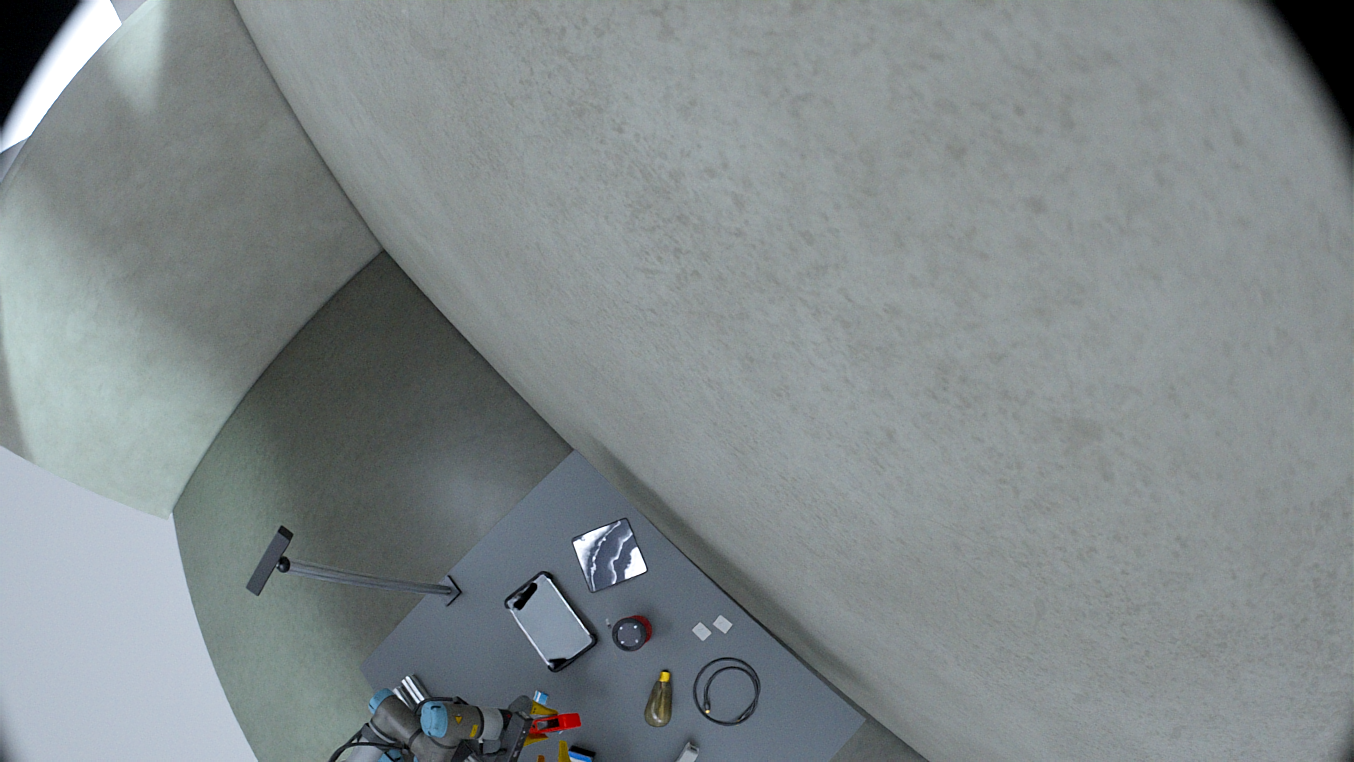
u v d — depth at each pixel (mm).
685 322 317
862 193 133
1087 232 77
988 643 306
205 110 786
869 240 148
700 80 135
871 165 121
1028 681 286
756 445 394
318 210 1936
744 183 171
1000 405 153
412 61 247
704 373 361
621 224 271
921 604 365
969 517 222
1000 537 209
